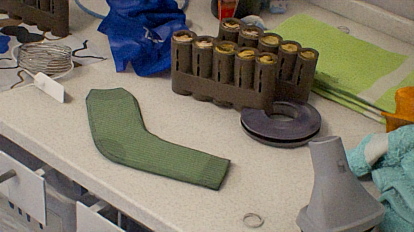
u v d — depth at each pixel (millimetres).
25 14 1051
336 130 925
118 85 962
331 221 724
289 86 941
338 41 1059
